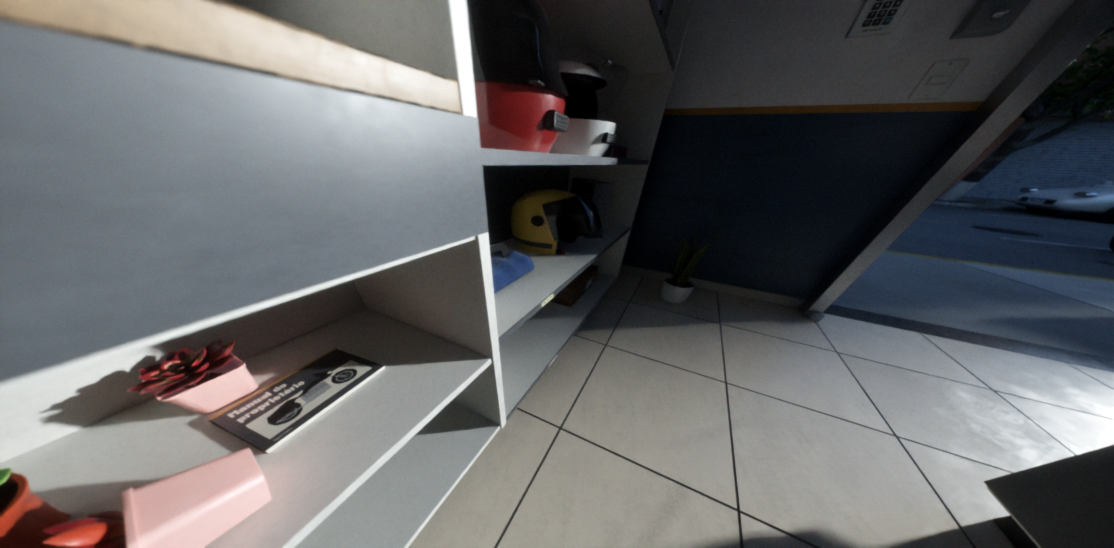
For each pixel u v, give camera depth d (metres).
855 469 0.629
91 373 0.303
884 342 1.106
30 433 0.283
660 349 1.001
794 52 0.907
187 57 0.106
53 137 0.081
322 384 0.375
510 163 0.308
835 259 1.172
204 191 0.110
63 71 0.080
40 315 0.089
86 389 0.304
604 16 0.560
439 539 0.483
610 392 0.806
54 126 0.081
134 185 0.096
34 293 0.087
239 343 0.408
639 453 0.641
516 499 0.545
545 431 0.682
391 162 0.172
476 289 0.358
